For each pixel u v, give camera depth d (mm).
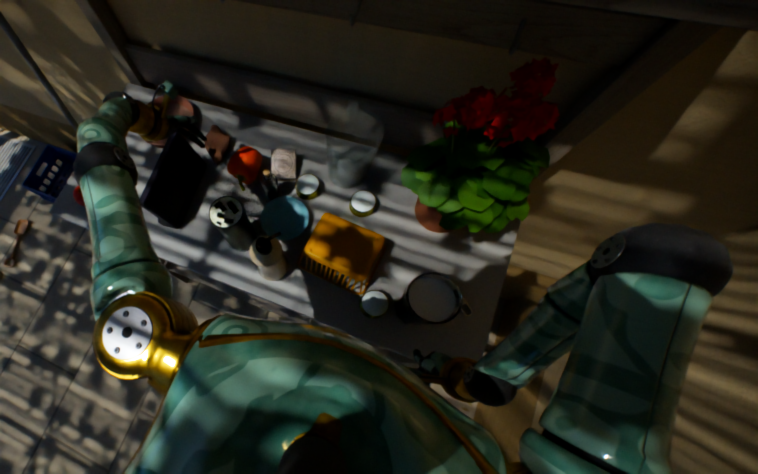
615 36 428
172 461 208
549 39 460
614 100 485
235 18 669
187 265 776
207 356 243
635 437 207
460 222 570
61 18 887
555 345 320
